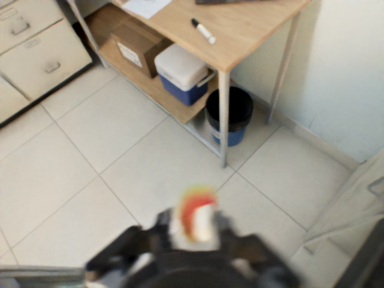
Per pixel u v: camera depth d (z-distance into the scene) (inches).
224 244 6.67
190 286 3.91
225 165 56.30
